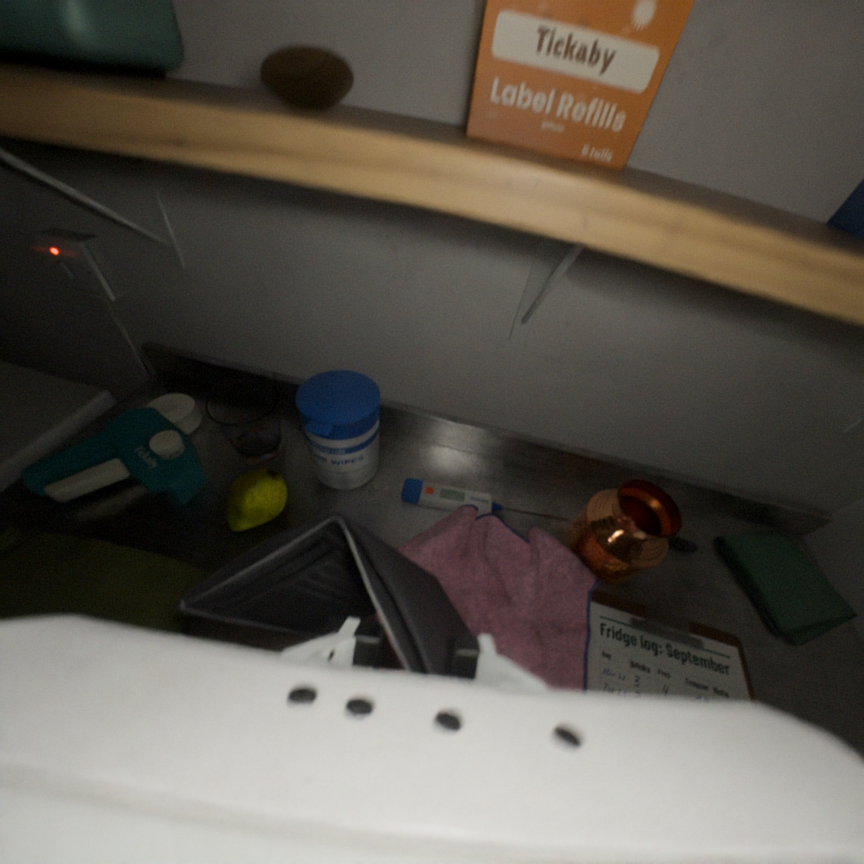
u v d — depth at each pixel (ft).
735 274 0.403
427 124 0.679
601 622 1.309
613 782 0.167
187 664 0.214
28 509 1.250
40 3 0.500
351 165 0.404
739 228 0.369
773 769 0.183
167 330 1.733
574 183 0.374
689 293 1.116
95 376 2.181
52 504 1.281
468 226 1.115
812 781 0.176
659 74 0.504
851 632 1.428
